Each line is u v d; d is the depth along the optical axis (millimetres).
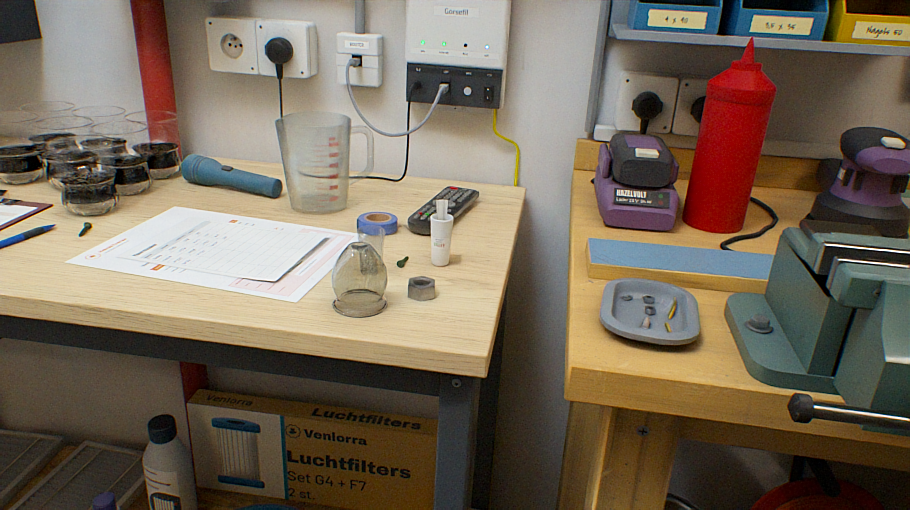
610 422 663
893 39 849
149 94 1148
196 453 1361
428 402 1388
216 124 1225
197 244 873
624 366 587
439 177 1195
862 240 525
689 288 735
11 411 1588
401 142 1181
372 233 928
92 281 770
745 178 863
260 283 784
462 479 759
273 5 1126
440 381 714
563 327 1271
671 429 655
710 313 685
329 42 1134
